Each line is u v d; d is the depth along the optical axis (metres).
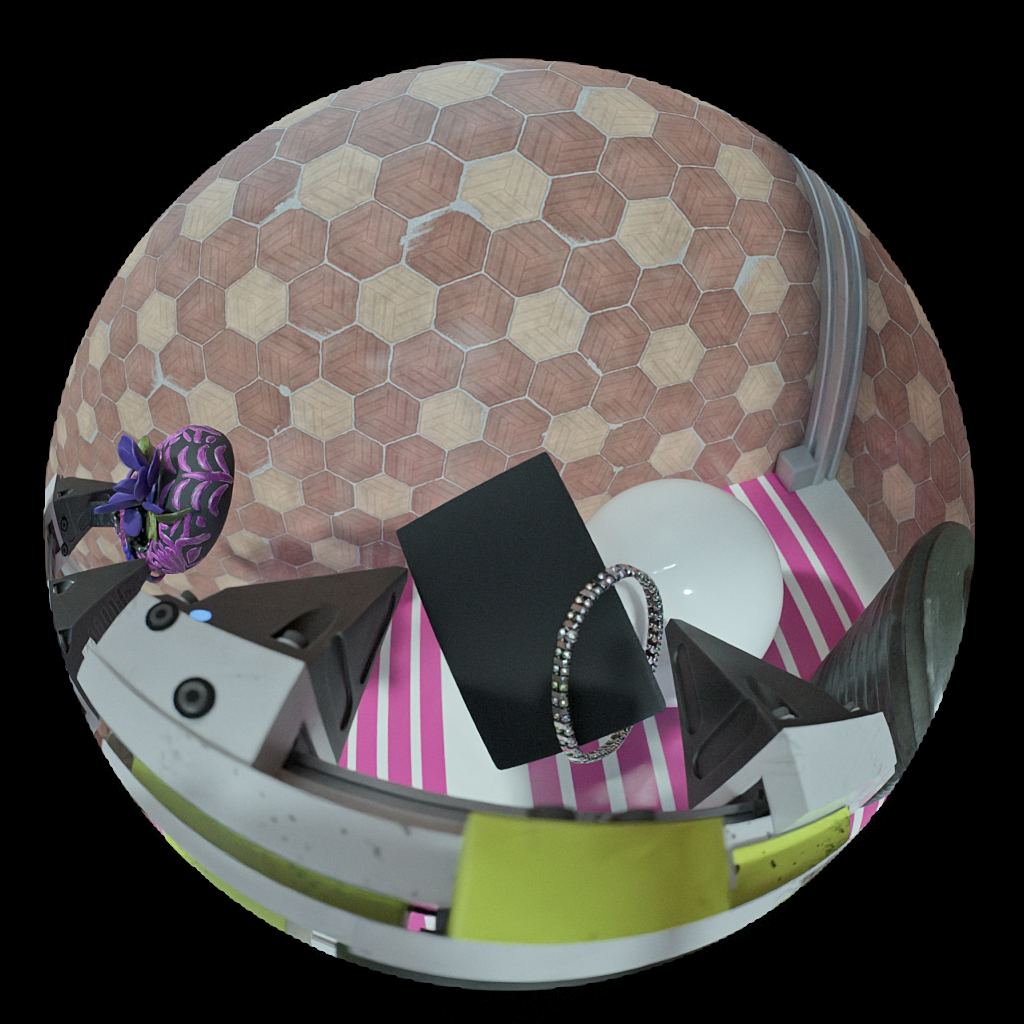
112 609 0.083
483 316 0.196
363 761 0.253
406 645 0.311
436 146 0.122
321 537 0.307
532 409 0.244
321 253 0.155
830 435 0.239
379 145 0.115
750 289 0.185
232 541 0.297
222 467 0.102
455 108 0.104
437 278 0.177
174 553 0.100
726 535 0.154
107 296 0.099
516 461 0.273
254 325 0.174
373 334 0.195
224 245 0.132
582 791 0.204
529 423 0.251
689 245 0.167
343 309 0.181
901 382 0.150
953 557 0.063
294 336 0.186
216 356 0.181
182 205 0.090
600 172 0.138
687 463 0.289
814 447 0.272
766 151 0.100
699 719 0.087
